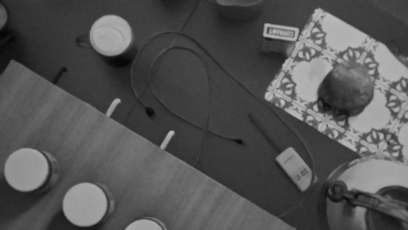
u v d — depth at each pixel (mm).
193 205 710
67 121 723
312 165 1155
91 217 654
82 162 716
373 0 2127
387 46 1179
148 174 715
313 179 1125
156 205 710
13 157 662
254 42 1186
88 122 723
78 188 658
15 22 1192
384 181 1026
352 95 1117
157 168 715
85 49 1185
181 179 714
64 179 714
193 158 1157
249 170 1154
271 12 1194
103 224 707
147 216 708
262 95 1172
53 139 720
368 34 1188
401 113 1165
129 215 708
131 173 715
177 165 716
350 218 1034
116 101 914
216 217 708
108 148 719
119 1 1197
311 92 1171
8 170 660
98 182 713
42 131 721
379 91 1171
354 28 1187
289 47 1111
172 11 1194
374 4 2125
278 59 1181
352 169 1099
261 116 1167
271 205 1145
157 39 1187
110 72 1179
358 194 976
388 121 1163
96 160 717
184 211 709
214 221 707
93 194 657
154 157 717
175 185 713
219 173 1153
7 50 1184
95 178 714
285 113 1168
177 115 1163
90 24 1191
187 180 714
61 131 721
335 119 1164
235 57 1182
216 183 713
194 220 708
